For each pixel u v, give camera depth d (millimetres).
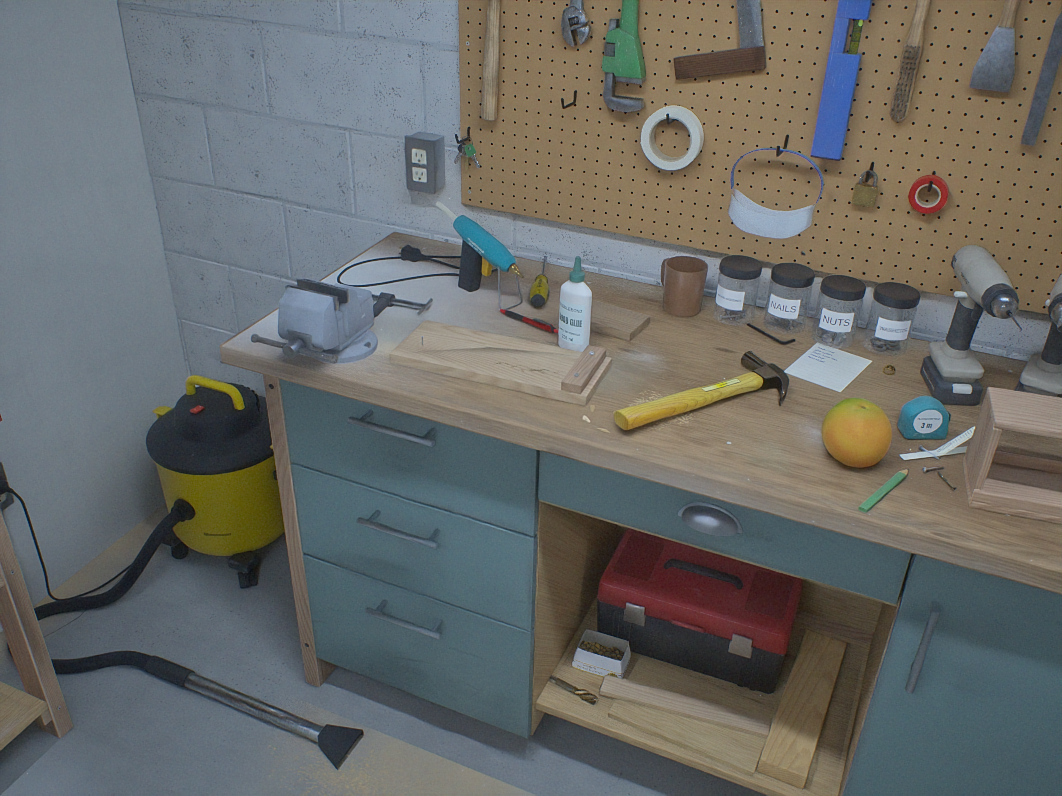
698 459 1480
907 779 1641
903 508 1390
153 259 2528
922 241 1730
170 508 2463
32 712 2013
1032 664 1434
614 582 2039
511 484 1689
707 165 1824
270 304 2492
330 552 1984
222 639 2361
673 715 1957
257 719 2162
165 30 2215
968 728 1538
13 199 2107
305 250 2358
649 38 1756
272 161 2268
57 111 2156
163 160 2408
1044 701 1456
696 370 1709
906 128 1652
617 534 2355
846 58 1598
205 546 2466
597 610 2093
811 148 1732
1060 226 1626
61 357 2329
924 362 1695
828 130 1658
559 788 2032
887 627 1635
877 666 1632
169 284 2603
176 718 2159
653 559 2098
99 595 2410
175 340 2676
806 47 1655
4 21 1989
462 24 1890
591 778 2054
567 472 1624
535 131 1934
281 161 2257
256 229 2391
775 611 1973
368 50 2026
